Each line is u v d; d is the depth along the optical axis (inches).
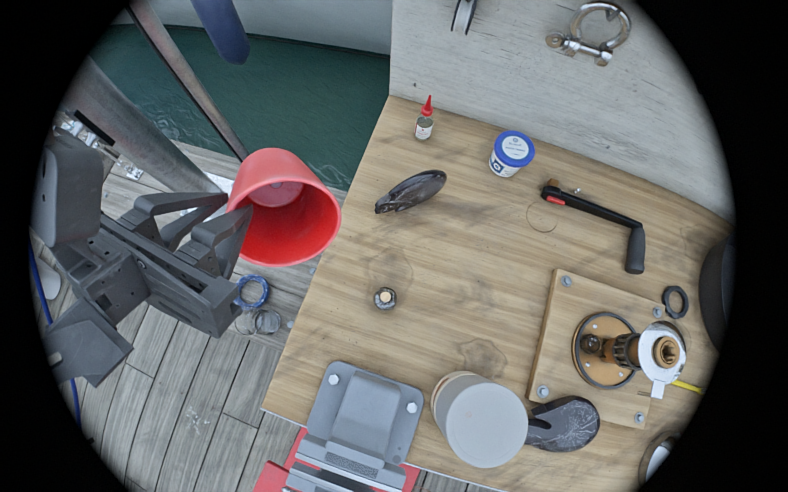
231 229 8.89
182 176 30.61
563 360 19.65
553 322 20.34
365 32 73.60
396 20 19.20
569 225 23.11
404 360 20.40
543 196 23.25
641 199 23.82
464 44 19.30
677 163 21.05
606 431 19.00
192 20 85.95
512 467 18.51
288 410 19.47
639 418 18.21
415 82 23.96
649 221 23.28
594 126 21.54
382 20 65.53
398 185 20.13
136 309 55.55
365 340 20.74
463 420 14.90
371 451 15.12
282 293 35.25
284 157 11.74
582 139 23.20
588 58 16.89
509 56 18.95
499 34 17.75
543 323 20.80
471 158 24.61
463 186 23.92
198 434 49.72
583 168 24.51
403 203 21.69
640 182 24.26
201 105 15.49
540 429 18.05
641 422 18.37
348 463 14.38
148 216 8.47
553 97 20.65
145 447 48.60
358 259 22.27
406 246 22.56
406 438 18.57
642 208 23.59
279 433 50.17
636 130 20.19
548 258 22.38
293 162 11.55
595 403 18.84
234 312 8.09
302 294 35.24
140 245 7.75
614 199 23.77
